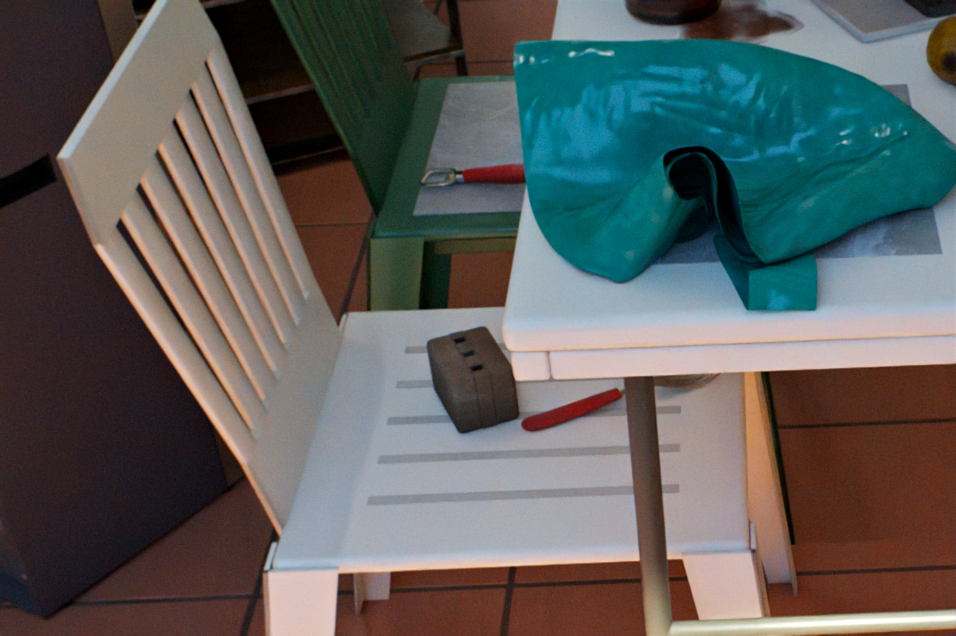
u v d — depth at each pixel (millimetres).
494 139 2113
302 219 2855
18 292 1908
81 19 1872
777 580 2110
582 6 1647
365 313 1810
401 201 2000
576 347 1225
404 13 3107
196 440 2197
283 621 1520
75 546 2084
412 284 1974
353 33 2024
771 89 1349
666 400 1674
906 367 2475
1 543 2097
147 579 2145
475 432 1639
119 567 2164
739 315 1217
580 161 1350
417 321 1796
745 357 1238
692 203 1244
